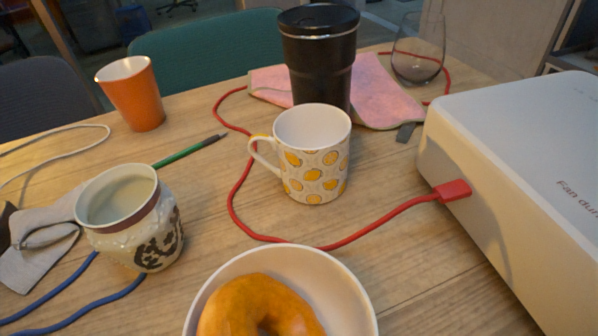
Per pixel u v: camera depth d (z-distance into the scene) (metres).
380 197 0.334
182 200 0.358
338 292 0.217
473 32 1.681
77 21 2.778
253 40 0.738
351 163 0.379
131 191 0.295
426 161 0.311
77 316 0.256
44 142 0.488
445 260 0.271
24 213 0.320
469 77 0.515
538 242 0.192
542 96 0.278
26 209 0.343
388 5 3.329
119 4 3.306
